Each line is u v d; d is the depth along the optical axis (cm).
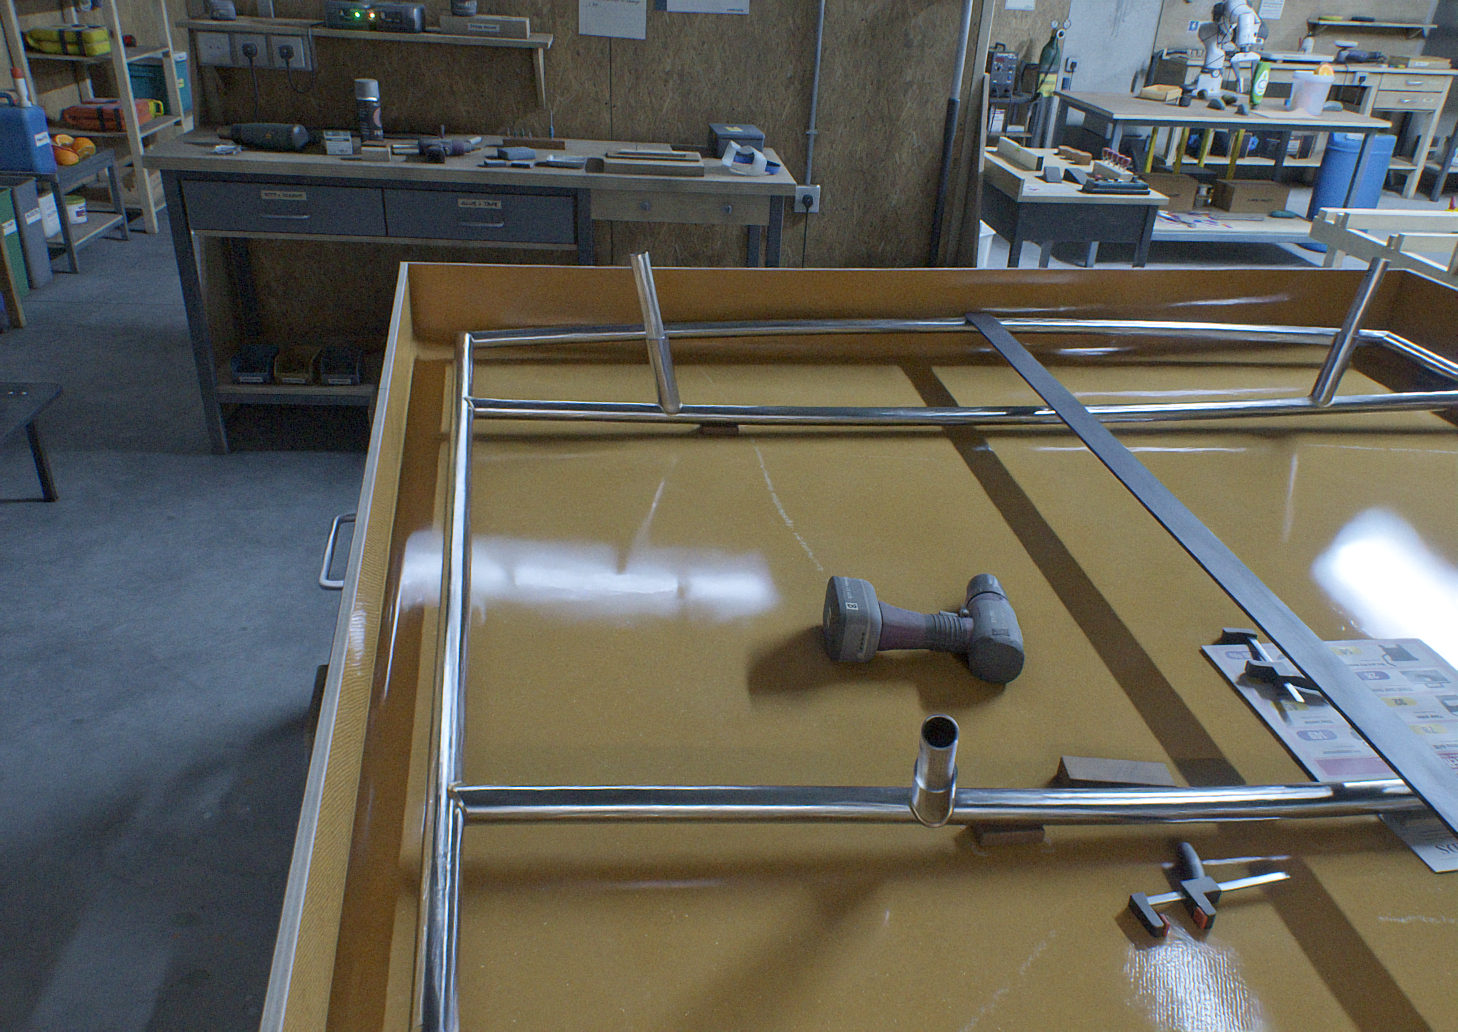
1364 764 114.0
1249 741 117.0
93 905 196.6
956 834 101.4
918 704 118.4
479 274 200.9
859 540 150.3
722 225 395.6
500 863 93.2
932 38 374.8
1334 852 103.2
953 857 98.8
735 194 335.2
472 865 92.7
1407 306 229.9
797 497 160.7
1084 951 90.8
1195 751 114.9
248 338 388.2
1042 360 221.3
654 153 336.6
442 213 330.0
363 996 80.7
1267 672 126.1
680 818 94.4
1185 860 99.3
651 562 140.1
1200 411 190.5
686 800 94.4
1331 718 120.6
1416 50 852.7
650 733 110.0
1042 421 187.7
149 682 252.4
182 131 619.2
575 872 93.1
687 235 396.0
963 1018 84.2
